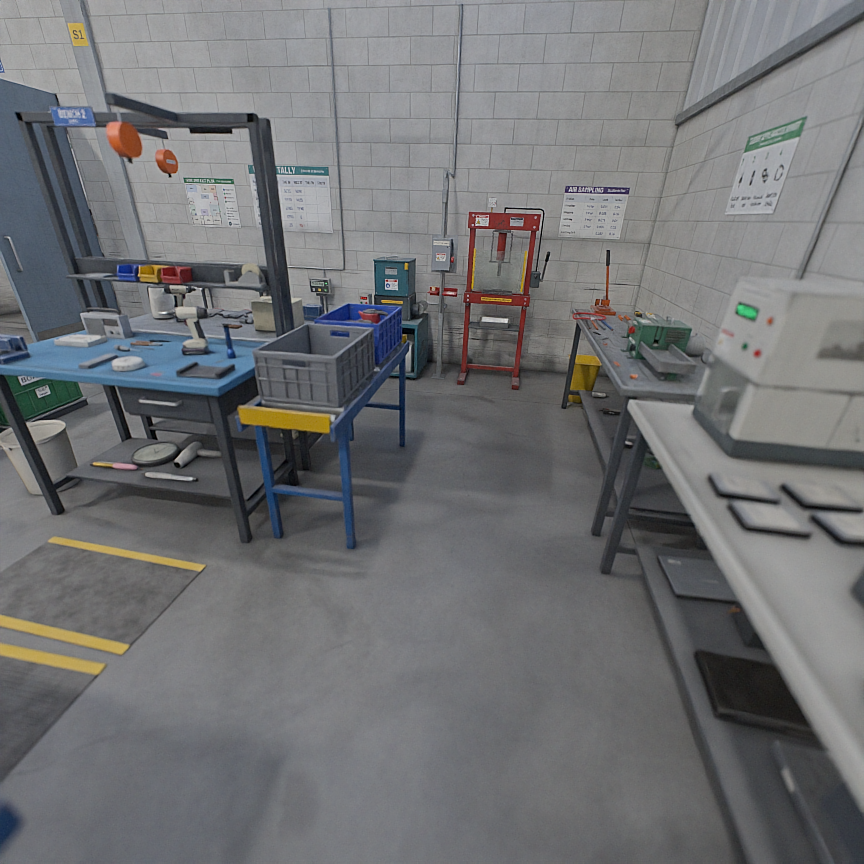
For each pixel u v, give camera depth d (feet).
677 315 11.133
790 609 2.783
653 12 11.583
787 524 3.443
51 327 15.507
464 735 4.796
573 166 13.412
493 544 7.626
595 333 9.517
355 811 4.154
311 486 9.052
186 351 7.114
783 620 2.703
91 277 7.610
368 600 6.429
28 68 14.752
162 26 13.572
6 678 5.183
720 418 4.620
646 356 7.245
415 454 10.412
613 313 11.417
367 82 13.332
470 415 12.576
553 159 13.417
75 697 5.010
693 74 11.870
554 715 5.022
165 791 4.247
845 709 2.212
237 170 15.092
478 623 6.128
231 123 6.342
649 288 13.580
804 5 7.203
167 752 4.551
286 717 4.905
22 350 6.727
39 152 7.058
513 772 4.491
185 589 6.501
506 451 10.697
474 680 5.371
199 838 3.938
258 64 13.596
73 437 10.608
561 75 12.484
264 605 6.285
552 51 12.282
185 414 6.408
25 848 3.838
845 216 5.805
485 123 13.297
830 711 2.200
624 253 14.243
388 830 4.034
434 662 5.570
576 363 13.065
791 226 6.919
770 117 7.849
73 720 4.802
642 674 5.516
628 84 12.326
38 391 11.008
